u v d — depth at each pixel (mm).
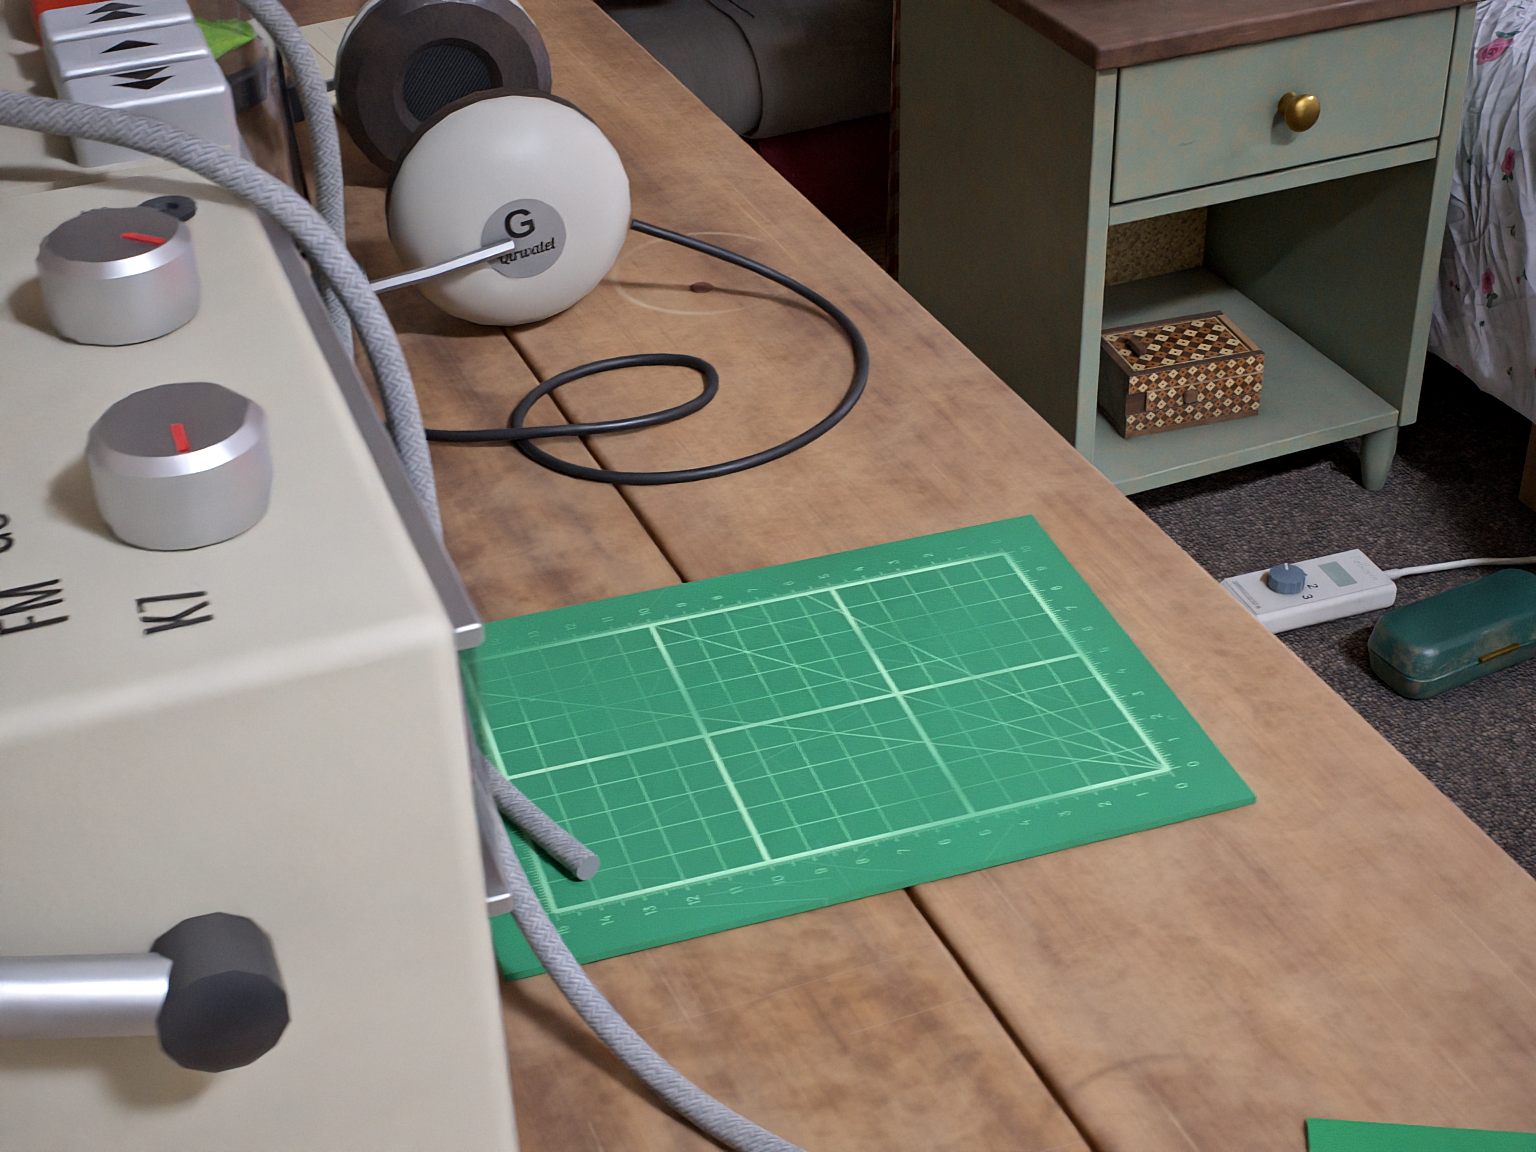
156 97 423
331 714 300
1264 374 2013
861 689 575
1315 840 527
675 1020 484
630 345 736
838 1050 475
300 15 1000
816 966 496
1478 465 2043
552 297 731
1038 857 524
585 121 719
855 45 2227
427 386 716
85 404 350
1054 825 529
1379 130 1784
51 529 320
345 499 325
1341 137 1772
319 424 343
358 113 813
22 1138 318
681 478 663
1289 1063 469
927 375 715
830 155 2283
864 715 566
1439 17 1750
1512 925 501
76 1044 313
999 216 1855
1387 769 548
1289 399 1975
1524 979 487
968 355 725
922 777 545
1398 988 486
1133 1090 464
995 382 710
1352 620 1848
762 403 702
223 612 302
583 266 728
